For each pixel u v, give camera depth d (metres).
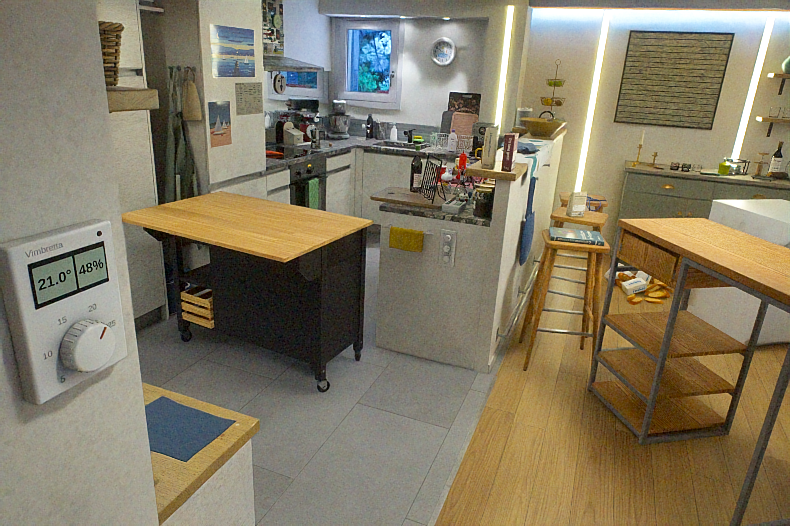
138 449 0.559
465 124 5.440
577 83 5.035
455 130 5.480
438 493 2.252
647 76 4.780
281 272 2.776
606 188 5.209
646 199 4.699
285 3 4.931
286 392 2.883
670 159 4.933
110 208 0.476
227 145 3.598
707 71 4.605
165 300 3.547
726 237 2.501
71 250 0.427
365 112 5.896
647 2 4.428
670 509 2.231
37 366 0.417
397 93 5.693
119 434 0.531
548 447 2.564
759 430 2.771
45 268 0.408
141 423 0.556
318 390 2.882
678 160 4.911
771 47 4.423
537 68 5.125
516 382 3.087
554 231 3.115
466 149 5.283
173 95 3.408
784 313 3.514
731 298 3.706
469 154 4.991
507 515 2.158
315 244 2.504
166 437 1.375
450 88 5.481
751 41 4.460
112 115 2.936
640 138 4.974
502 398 2.929
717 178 4.431
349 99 5.986
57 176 0.425
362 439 2.552
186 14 3.202
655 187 4.645
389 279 3.219
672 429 2.654
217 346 3.305
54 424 0.461
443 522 2.109
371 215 5.563
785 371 1.868
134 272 3.264
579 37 4.918
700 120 4.729
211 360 3.149
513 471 2.398
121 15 2.883
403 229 3.042
